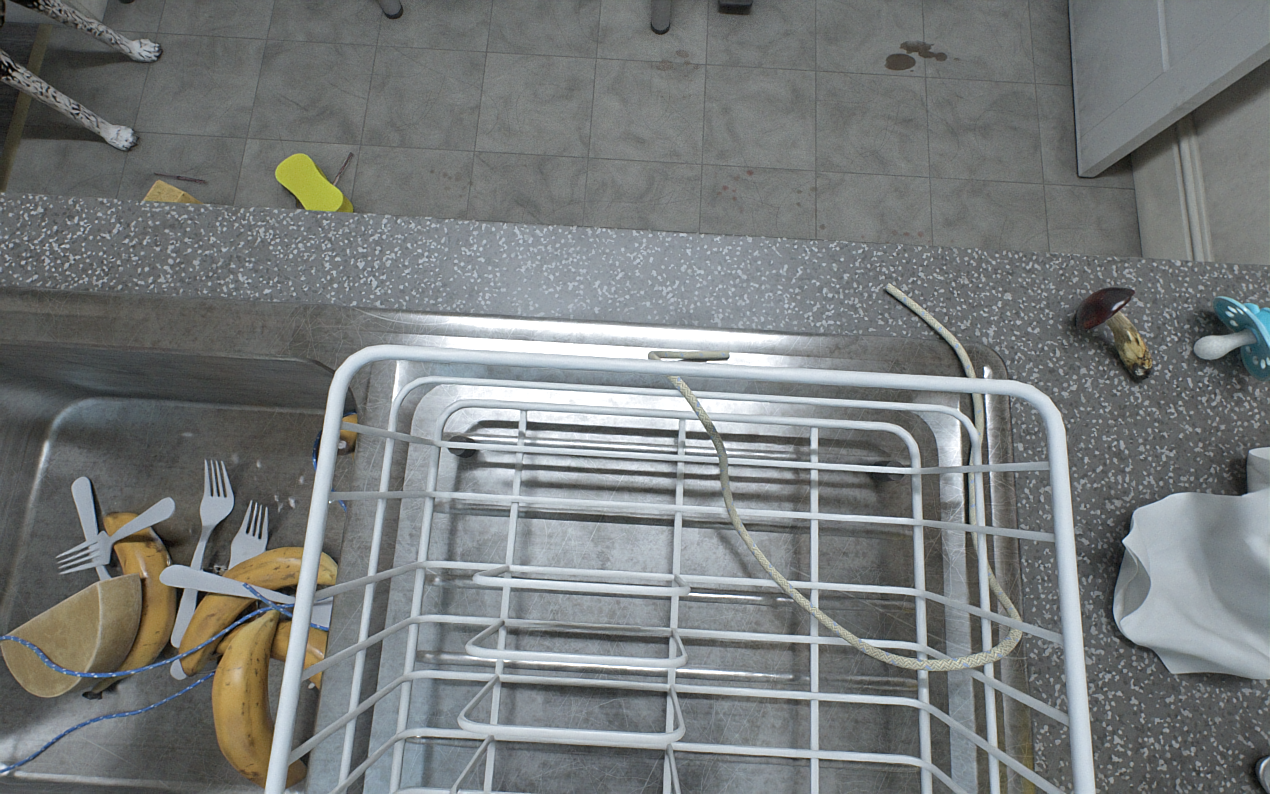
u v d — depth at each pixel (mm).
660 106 1398
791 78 1417
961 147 1386
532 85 1405
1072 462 335
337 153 1366
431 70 1410
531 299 350
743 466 336
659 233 359
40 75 1396
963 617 316
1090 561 324
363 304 348
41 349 350
